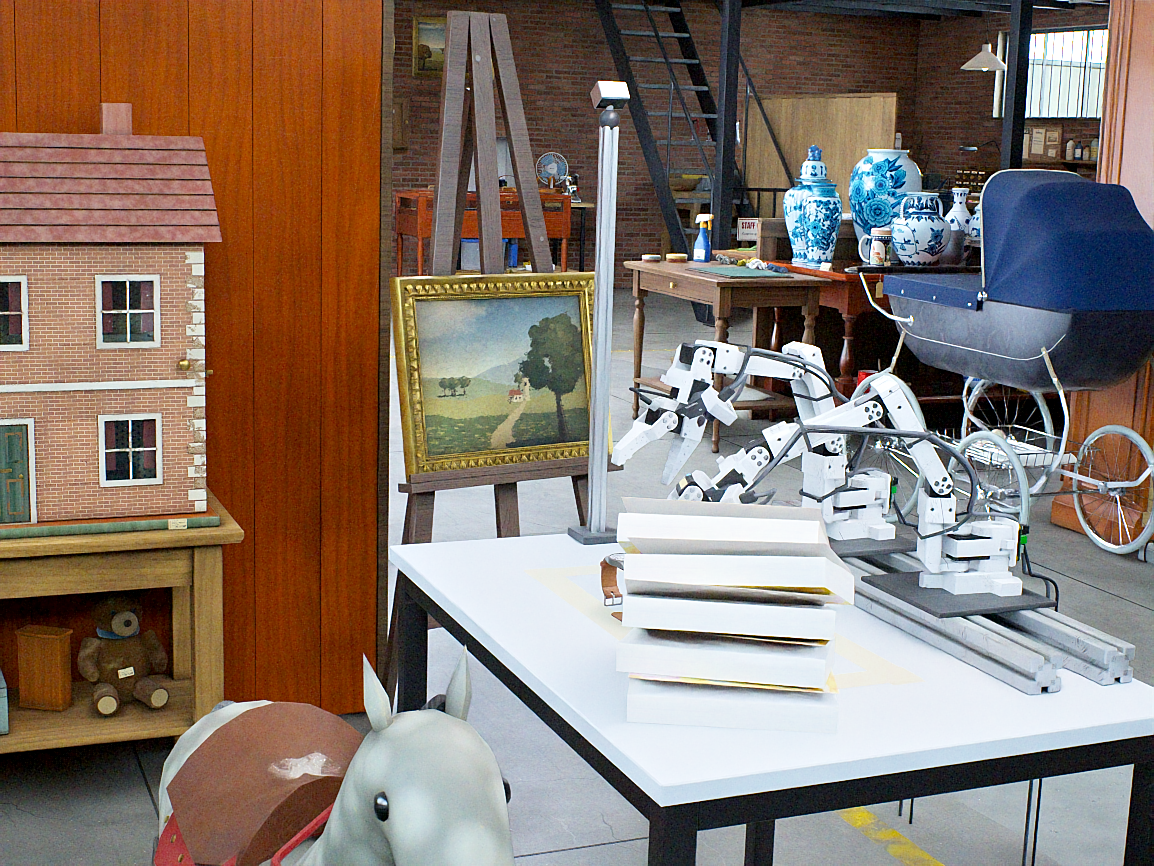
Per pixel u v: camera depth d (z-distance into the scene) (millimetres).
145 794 3218
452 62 3082
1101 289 4874
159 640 3306
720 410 1872
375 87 3460
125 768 3344
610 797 3278
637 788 1464
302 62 3392
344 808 1147
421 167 13382
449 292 3058
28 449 2968
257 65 3358
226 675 3565
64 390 2970
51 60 3204
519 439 3150
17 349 2926
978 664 1721
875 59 14809
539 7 13519
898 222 7218
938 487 1817
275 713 1584
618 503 5903
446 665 4059
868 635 1833
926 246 7177
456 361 3078
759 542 1540
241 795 1473
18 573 2986
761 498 6056
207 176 3101
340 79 3429
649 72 13994
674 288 7167
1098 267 4880
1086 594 4877
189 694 3331
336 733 1594
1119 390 5476
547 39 13595
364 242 3511
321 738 1572
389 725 1119
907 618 1846
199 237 2995
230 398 3460
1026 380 5073
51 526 2975
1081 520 5510
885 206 7433
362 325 3542
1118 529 5461
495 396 3123
